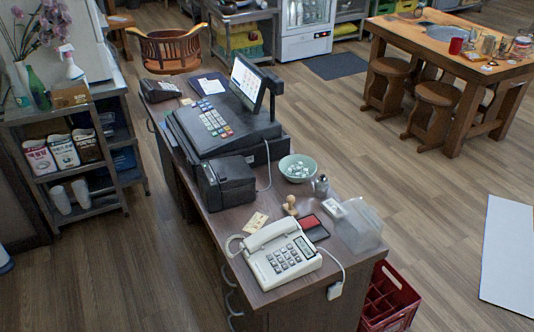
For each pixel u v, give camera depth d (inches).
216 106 65.55
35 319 73.93
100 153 82.92
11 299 77.29
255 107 59.22
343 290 52.73
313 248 46.68
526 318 74.15
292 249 47.03
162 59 118.20
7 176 74.89
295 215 53.87
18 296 77.82
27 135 82.57
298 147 118.27
